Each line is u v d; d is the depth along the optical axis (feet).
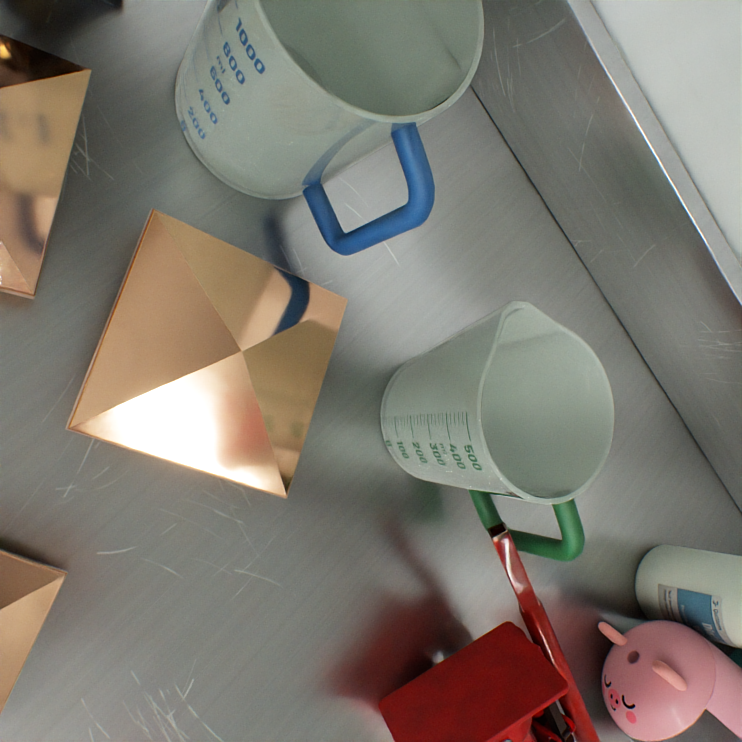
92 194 1.233
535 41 1.458
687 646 1.536
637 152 1.467
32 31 1.207
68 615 1.165
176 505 1.261
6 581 1.041
